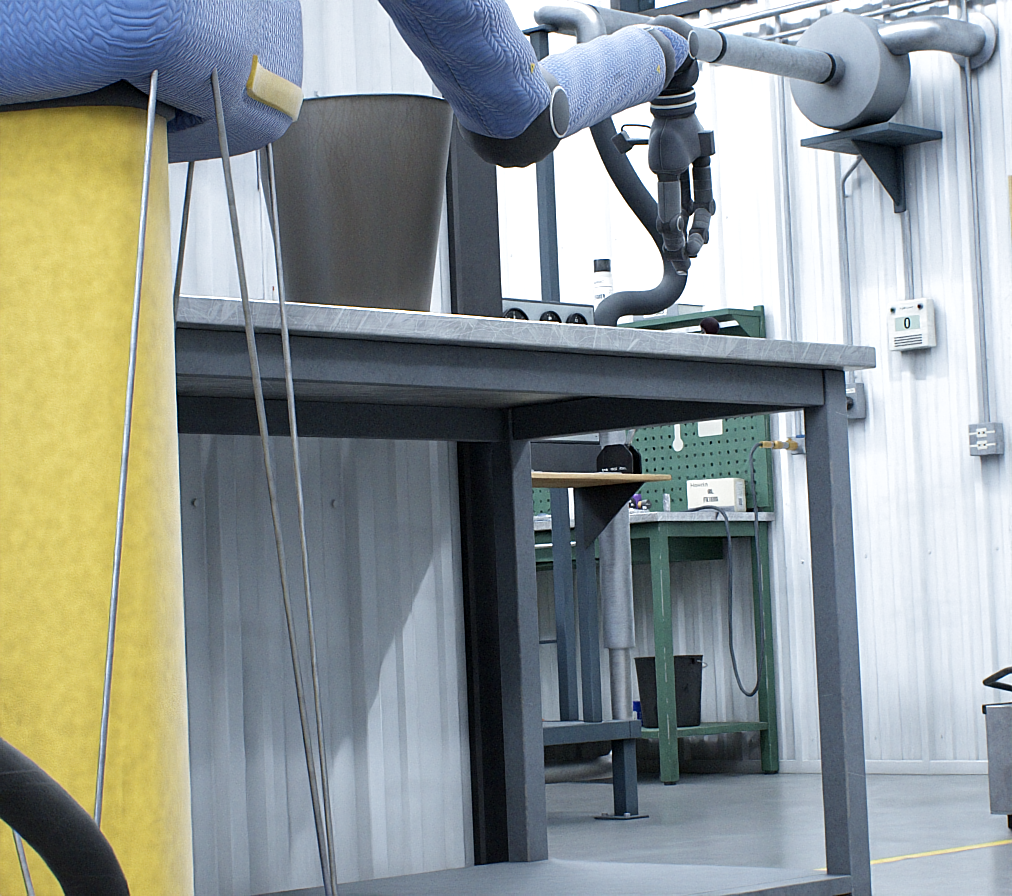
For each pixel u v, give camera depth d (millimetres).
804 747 9225
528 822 4085
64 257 2215
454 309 4167
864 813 3688
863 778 3693
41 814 631
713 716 9523
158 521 2226
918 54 8952
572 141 10041
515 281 10235
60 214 2218
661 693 8895
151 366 2231
